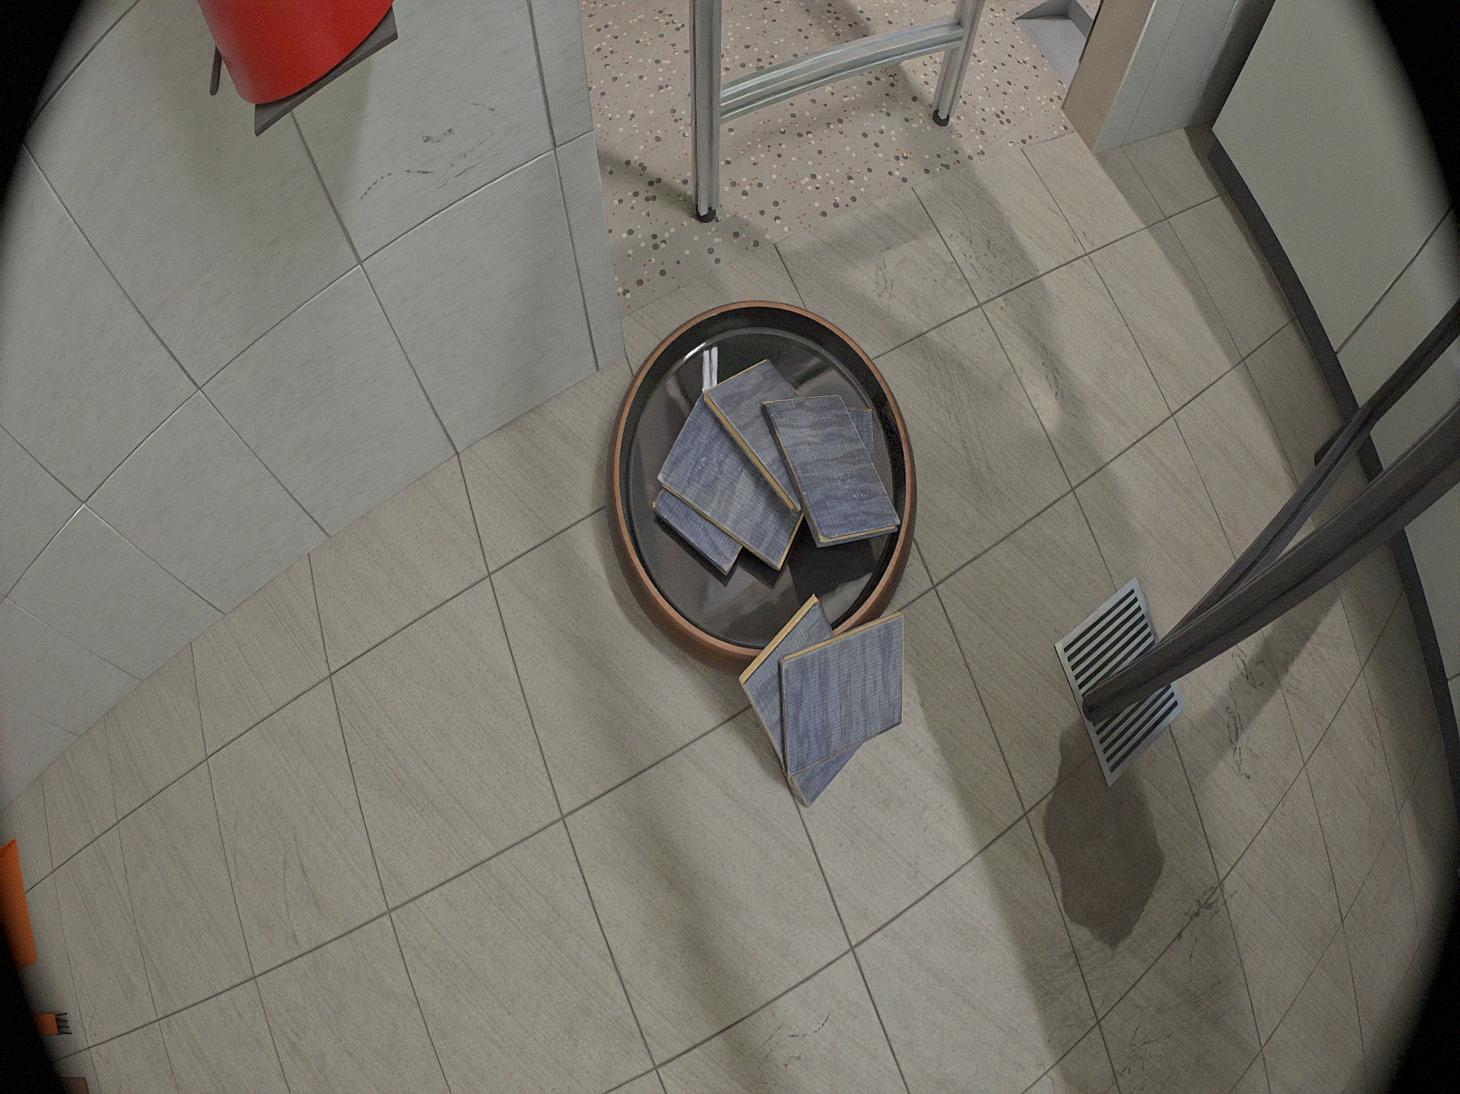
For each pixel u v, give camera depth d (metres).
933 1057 0.880
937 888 0.945
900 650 0.967
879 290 1.193
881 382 1.044
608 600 1.043
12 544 0.562
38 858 0.856
